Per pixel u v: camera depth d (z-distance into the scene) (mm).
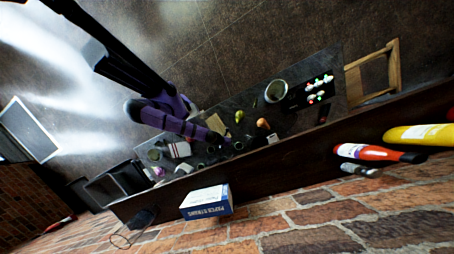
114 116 1840
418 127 270
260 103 739
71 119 1962
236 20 1256
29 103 1959
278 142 367
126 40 1454
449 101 283
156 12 1320
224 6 1229
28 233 2043
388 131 316
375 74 1263
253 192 449
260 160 400
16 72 1794
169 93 799
